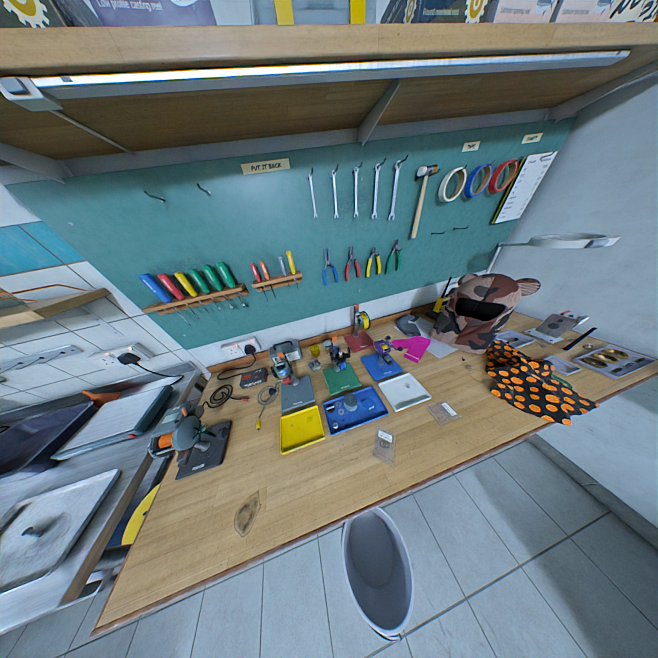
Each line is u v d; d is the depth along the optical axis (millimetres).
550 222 638
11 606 273
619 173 490
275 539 323
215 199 399
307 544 741
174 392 632
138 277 418
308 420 508
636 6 302
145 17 188
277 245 501
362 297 725
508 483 799
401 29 221
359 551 701
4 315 327
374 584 632
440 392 520
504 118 482
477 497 777
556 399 421
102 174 330
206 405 621
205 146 361
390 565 661
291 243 509
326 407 530
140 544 345
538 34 259
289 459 432
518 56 275
